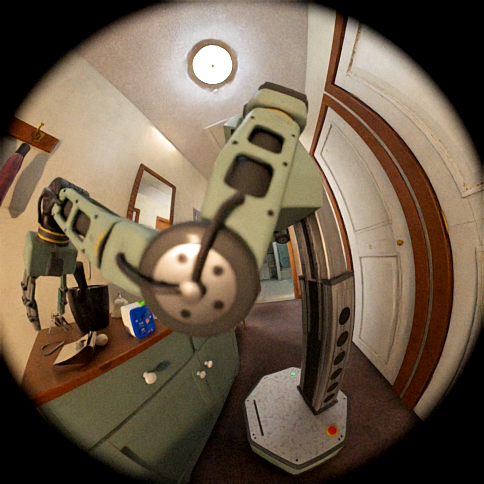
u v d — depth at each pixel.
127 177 0.503
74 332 0.116
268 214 0.084
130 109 0.368
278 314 1.647
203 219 0.083
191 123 0.755
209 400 0.274
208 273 0.073
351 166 0.491
